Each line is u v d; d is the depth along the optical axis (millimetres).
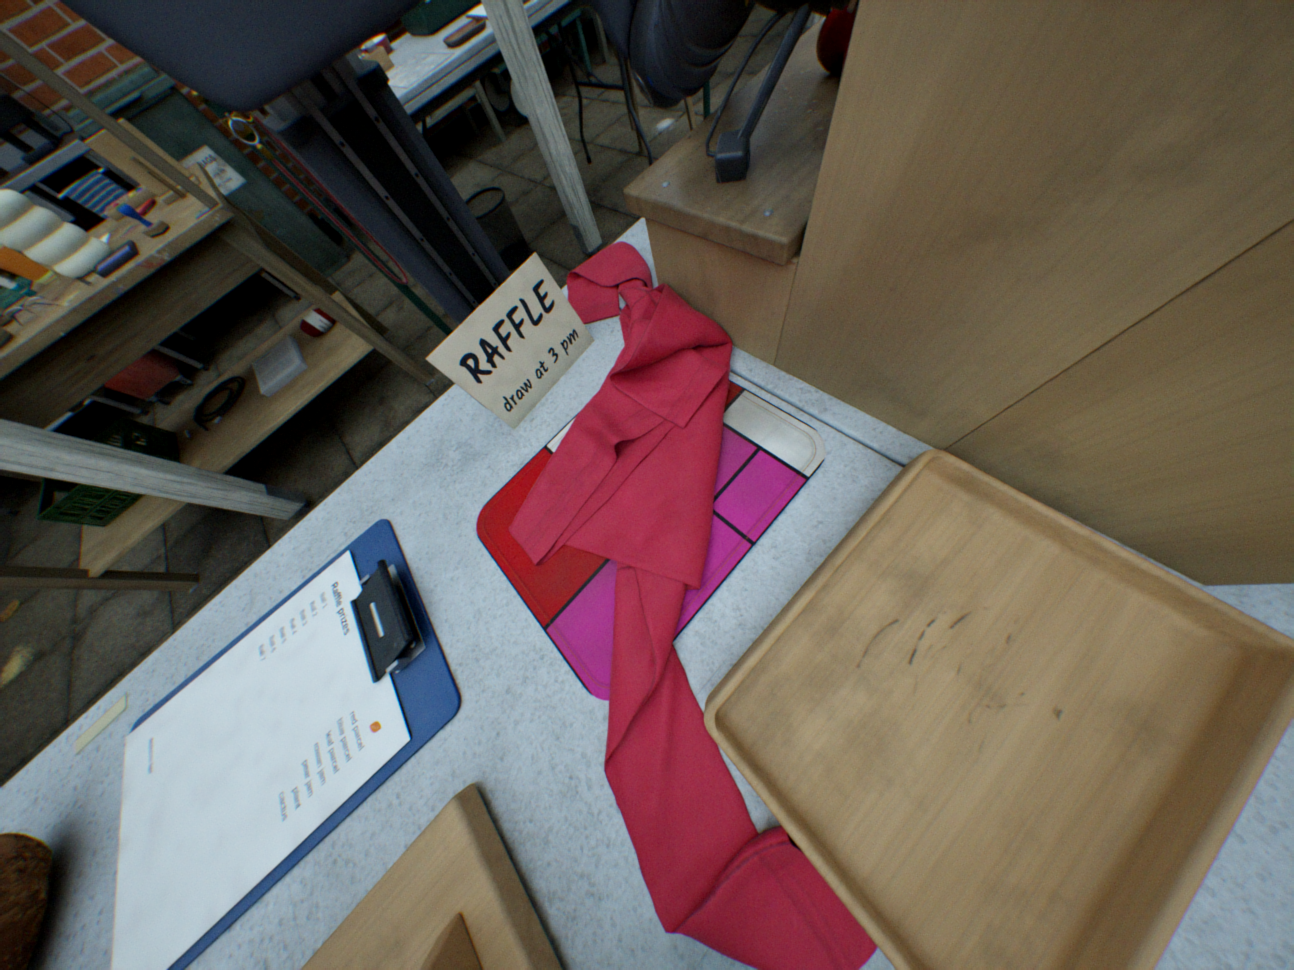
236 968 219
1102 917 144
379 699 263
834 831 178
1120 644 182
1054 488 206
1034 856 160
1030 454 200
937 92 123
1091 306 136
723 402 290
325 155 406
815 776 188
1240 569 168
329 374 1314
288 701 280
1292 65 81
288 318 2171
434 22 1192
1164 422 147
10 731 1302
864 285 194
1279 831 150
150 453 1247
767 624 228
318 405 1705
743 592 239
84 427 2213
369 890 219
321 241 2147
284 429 1689
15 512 1948
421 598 296
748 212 216
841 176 163
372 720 258
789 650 215
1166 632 180
